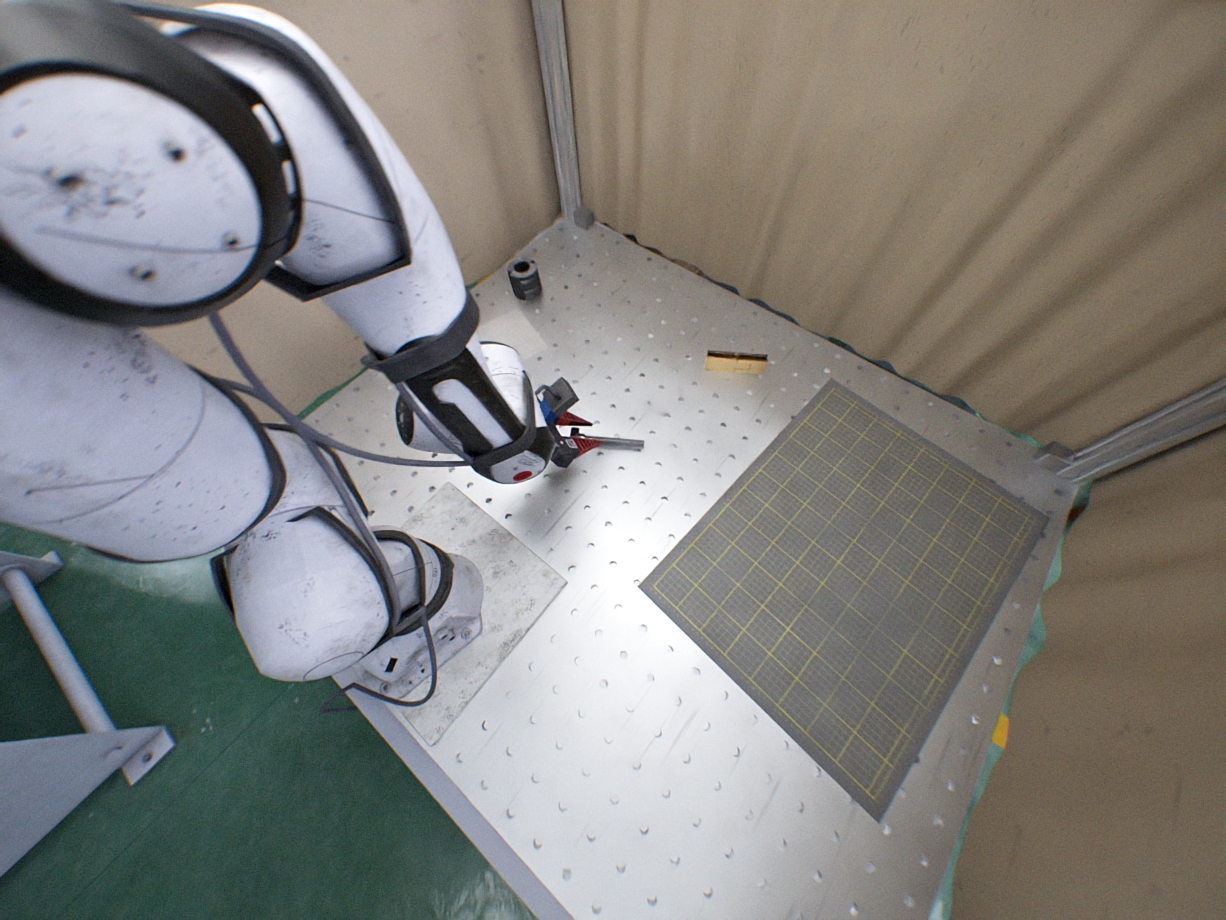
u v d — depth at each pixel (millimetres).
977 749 613
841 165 705
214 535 272
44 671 1399
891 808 584
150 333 626
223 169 152
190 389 242
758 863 561
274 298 728
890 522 763
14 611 1487
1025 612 694
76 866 1175
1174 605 517
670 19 714
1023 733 596
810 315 939
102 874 1167
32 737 1315
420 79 726
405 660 604
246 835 1201
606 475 817
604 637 688
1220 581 482
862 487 794
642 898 548
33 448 184
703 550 746
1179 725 432
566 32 831
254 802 1235
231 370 743
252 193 165
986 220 640
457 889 1144
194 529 260
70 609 1487
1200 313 564
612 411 881
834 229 790
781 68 664
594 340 968
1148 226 543
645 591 717
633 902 546
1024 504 774
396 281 295
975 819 568
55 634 1350
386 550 449
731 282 1030
